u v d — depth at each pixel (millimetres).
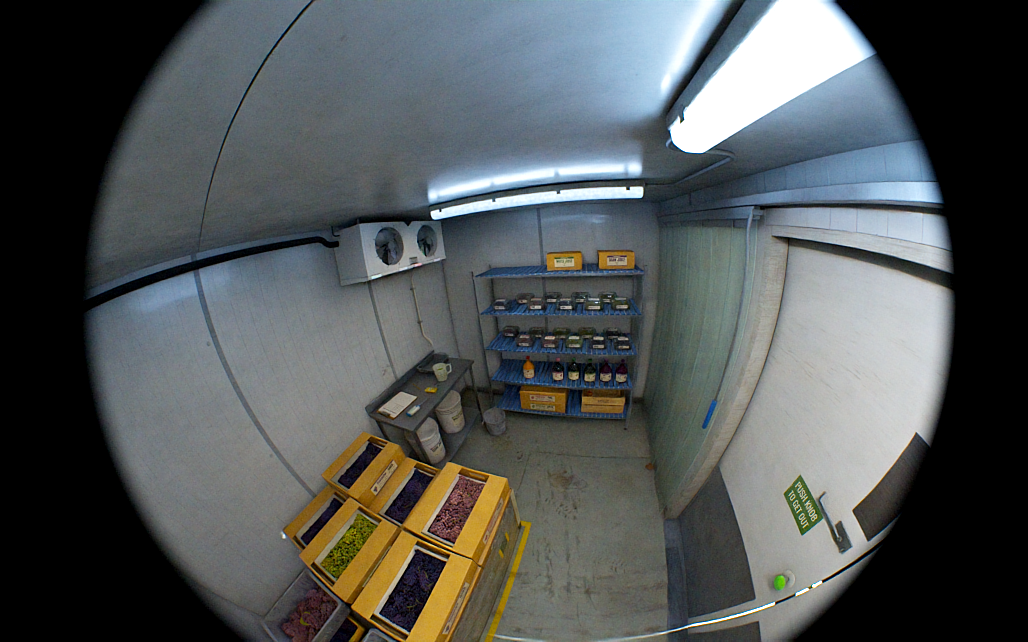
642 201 1822
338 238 1247
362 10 80
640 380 2433
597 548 1064
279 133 202
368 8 81
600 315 1891
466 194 1148
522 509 1475
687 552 776
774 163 409
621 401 2136
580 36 161
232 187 255
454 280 2701
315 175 419
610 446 1994
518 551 1121
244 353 728
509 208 2036
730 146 402
